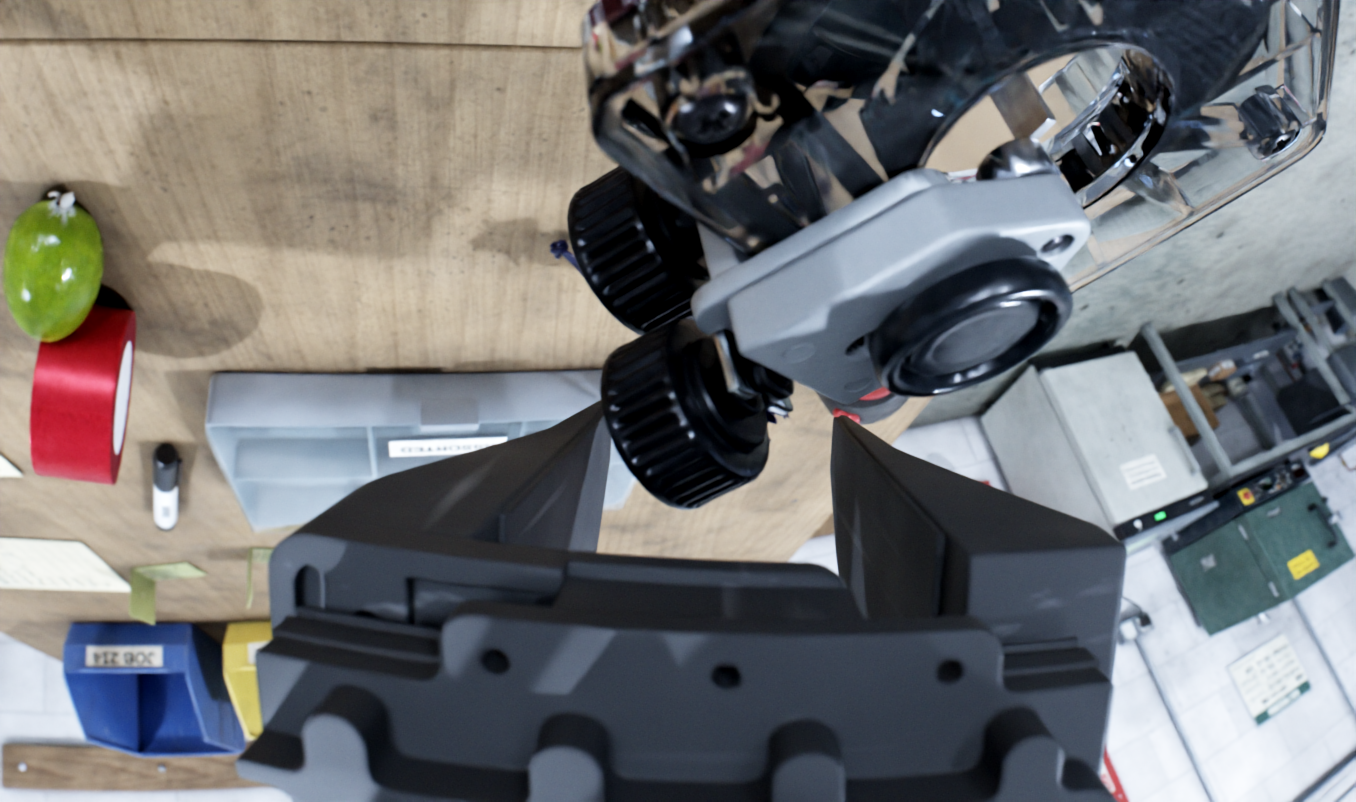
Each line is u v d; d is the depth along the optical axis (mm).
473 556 68
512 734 56
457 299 390
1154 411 3197
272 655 52
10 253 220
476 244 365
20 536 405
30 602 488
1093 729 67
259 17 239
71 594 500
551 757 52
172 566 511
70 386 245
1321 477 4054
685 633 60
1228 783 2645
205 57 239
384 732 52
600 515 135
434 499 81
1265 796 2634
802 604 71
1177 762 2666
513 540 84
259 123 268
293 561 63
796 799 55
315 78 266
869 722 62
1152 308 3387
